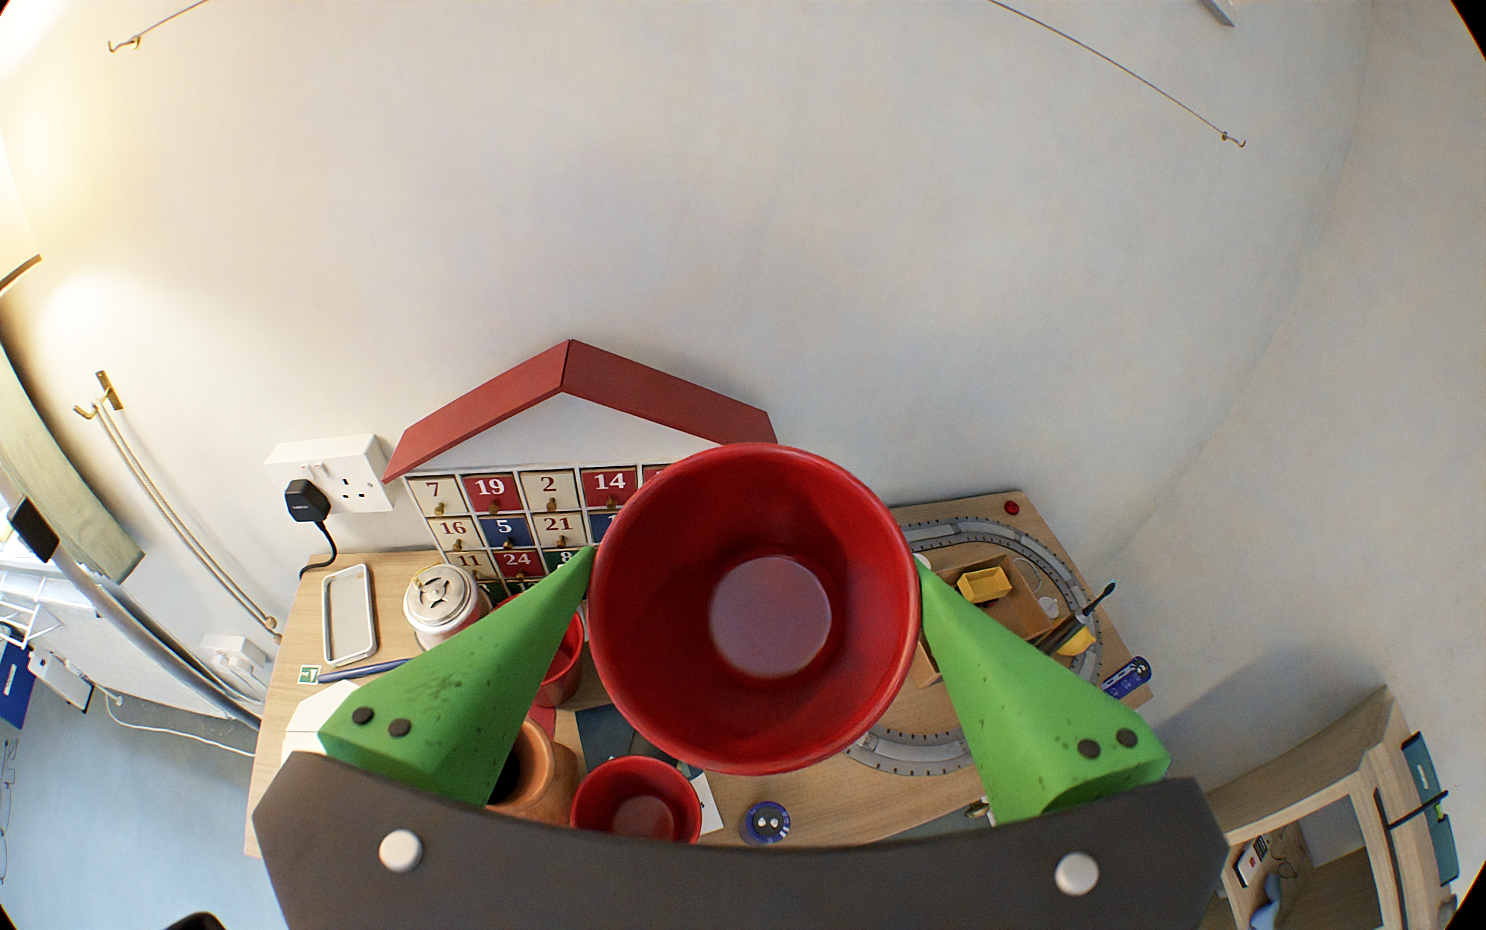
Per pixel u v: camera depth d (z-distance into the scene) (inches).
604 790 13.02
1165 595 39.72
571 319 15.82
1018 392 23.05
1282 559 25.63
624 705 4.90
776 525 7.63
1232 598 31.04
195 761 26.42
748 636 8.09
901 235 15.97
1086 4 9.59
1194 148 13.75
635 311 16.17
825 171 13.93
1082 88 12.12
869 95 12.26
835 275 16.70
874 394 21.11
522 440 14.06
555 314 15.54
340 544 20.41
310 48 7.17
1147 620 41.92
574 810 11.24
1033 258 17.45
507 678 3.41
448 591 14.92
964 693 3.58
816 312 17.65
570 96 10.88
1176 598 38.19
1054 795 2.10
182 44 4.54
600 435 14.49
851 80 11.87
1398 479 13.48
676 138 12.43
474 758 2.76
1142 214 16.34
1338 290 17.64
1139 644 42.68
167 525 16.08
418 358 15.23
